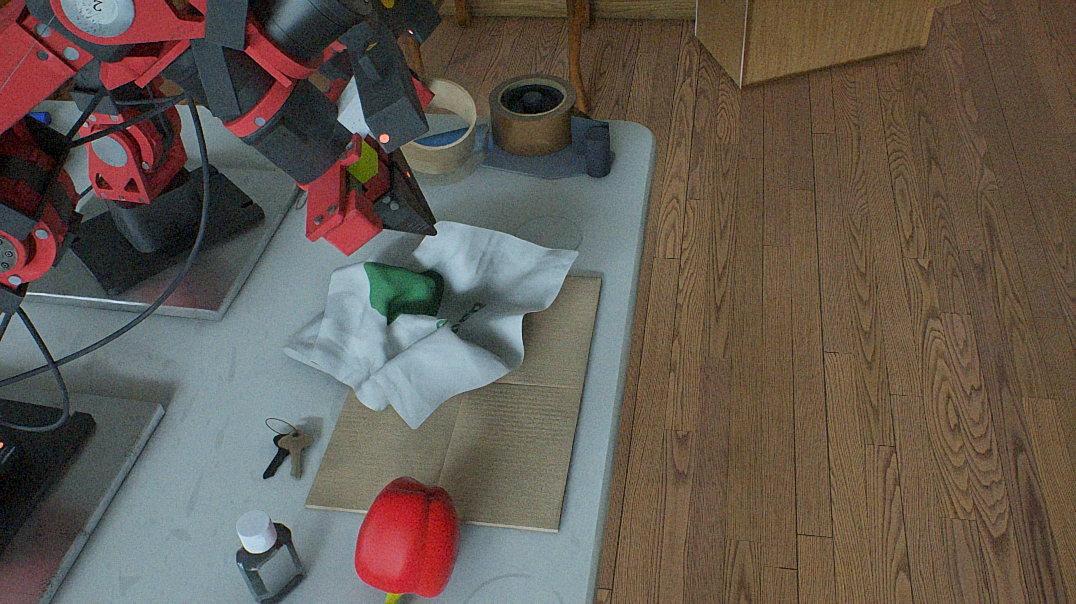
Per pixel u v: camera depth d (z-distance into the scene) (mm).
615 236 1055
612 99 2605
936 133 2408
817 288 2047
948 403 1810
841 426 1787
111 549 811
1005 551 1587
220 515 828
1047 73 2565
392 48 637
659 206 2272
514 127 1139
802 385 1862
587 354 928
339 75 904
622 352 934
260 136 607
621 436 1802
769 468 1731
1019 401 1803
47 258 654
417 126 590
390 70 613
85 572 797
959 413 1792
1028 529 1613
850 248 2129
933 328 1946
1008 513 1637
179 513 832
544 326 958
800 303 2019
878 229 2167
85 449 870
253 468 862
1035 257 2073
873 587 1557
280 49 568
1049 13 2781
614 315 969
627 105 2581
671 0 2850
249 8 563
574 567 772
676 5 2858
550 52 2799
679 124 2504
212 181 1132
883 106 2504
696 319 2004
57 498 834
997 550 1589
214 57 568
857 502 1670
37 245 646
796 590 1561
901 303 2001
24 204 625
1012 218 2166
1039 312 1959
